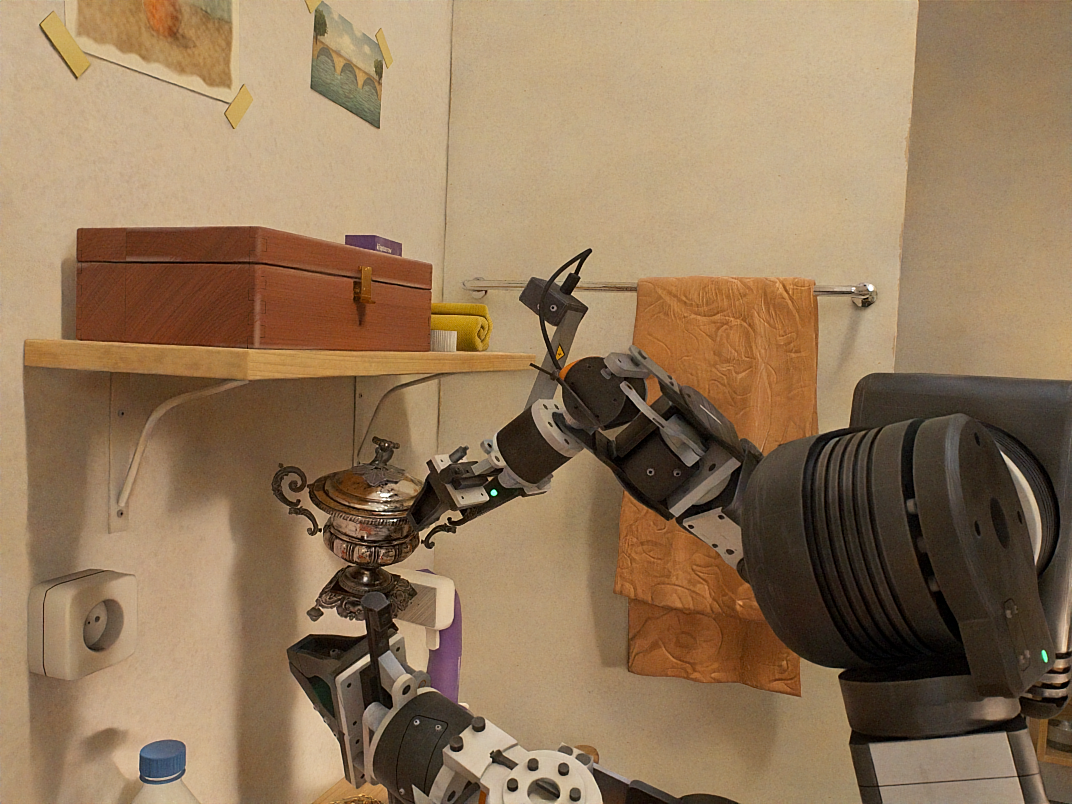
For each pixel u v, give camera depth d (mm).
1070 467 428
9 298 636
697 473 764
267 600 945
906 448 359
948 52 2396
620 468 734
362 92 1058
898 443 358
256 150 883
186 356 597
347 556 780
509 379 1265
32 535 666
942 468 338
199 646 849
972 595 329
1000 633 330
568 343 741
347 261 709
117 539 744
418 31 1181
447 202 1285
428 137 1227
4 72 621
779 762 1160
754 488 390
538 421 717
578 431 738
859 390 499
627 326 1202
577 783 422
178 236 631
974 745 340
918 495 340
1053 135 2321
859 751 356
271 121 902
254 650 930
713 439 711
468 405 1289
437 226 1270
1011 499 384
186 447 815
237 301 615
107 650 690
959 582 330
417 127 1195
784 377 1069
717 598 1107
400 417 1200
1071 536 425
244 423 891
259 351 591
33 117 645
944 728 343
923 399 475
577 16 1205
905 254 2457
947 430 351
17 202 637
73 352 631
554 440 713
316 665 510
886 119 1079
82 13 678
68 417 690
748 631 1129
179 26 773
